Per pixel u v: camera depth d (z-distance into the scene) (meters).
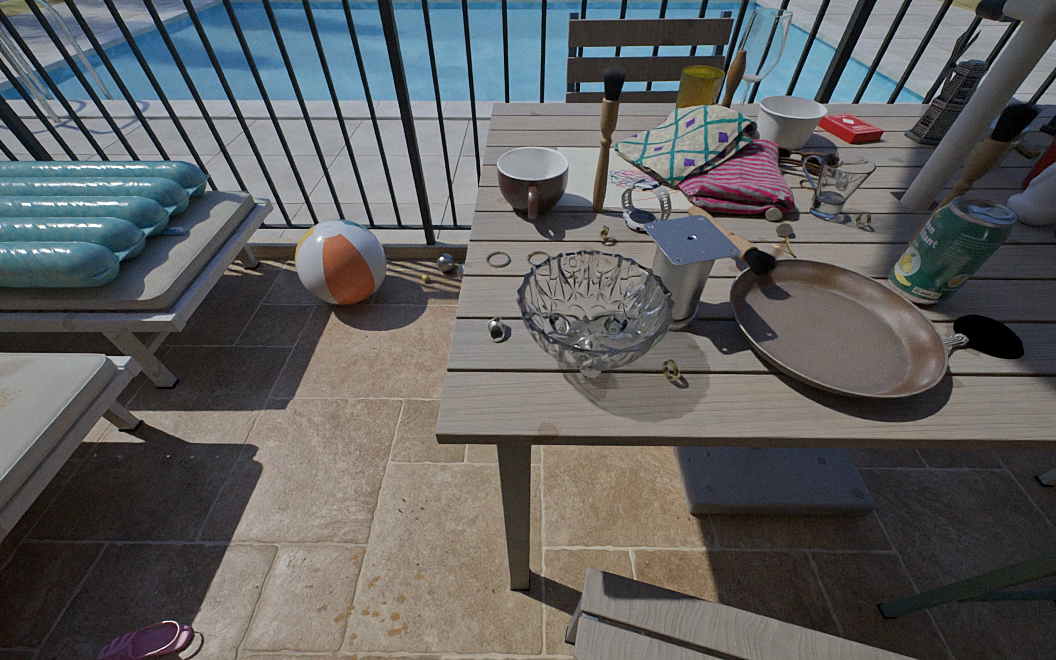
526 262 0.574
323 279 1.402
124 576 0.977
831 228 0.629
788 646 0.518
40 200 1.206
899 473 1.143
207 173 1.557
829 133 0.861
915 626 0.910
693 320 0.487
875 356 0.454
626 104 0.973
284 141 1.466
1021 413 0.412
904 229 0.627
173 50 1.274
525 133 0.864
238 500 1.096
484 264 0.572
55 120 3.129
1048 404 0.419
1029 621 0.915
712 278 0.551
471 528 1.048
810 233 0.620
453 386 0.435
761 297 0.517
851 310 0.502
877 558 1.001
